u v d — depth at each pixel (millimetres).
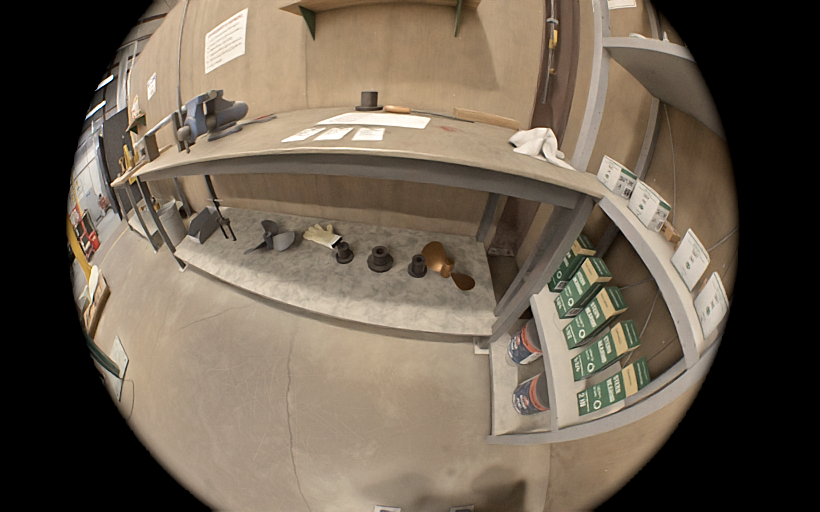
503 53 686
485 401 686
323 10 602
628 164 428
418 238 1278
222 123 559
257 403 564
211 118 498
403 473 426
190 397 406
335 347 880
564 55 617
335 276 1008
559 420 260
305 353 829
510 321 705
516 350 726
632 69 176
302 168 443
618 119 435
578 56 552
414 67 807
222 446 292
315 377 744
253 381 645
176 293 860
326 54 778
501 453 461
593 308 367
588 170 685
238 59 732
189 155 432
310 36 705
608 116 491
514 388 646
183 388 420
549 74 652
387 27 682
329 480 356
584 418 235
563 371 370
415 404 692
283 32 669
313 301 880
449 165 403
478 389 737
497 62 723
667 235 205
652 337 229
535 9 468
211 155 378
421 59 777
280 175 1258
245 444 368
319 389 701
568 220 430
